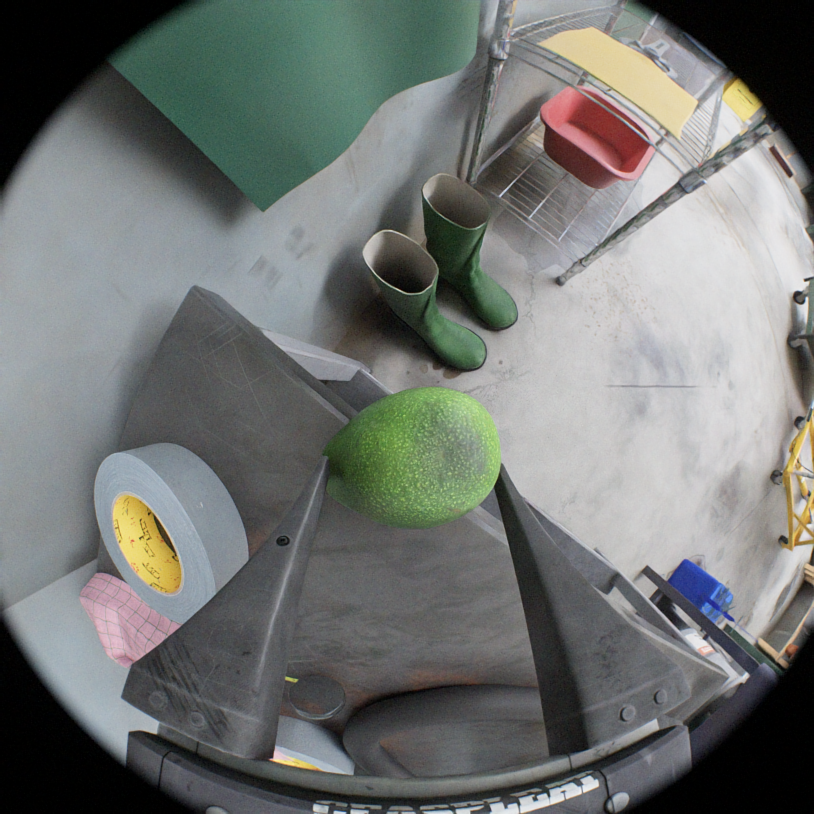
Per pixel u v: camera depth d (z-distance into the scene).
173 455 0.172
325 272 0.507
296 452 0.189
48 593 0.161
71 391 0.170
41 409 0.137
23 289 0.079
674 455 0.814
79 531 0.237
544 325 0.817
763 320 0.749
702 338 0.784
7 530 0.100
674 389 0.803
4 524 0.096
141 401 0.194
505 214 0.801
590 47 0.200
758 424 0.780
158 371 0.191
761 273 0.732
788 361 0.744
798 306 0.710
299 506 0.109
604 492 0.834
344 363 0.561
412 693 0.189
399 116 0.307
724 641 0.343
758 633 0.822
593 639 0.060
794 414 0.754
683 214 0.754
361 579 0.192
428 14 0.117
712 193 0.727
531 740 0.200
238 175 0.173
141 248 0.172
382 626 0.194
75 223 0.097
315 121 0.168
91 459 0.232
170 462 0.163
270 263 0.359
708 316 0.777
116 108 0.062
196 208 0.197
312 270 0.465
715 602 0.580
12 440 0.106
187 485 0.159
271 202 0.229
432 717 0.161
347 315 0.754
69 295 0.126
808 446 0.748
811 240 0.630
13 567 0.102
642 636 0.057
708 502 0.814
